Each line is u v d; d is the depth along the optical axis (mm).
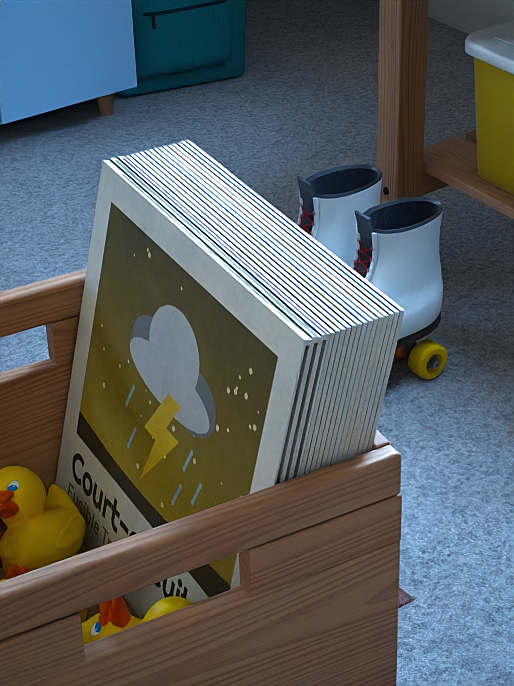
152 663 1050
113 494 1272
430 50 3559
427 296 2345
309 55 3553
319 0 3852
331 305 1049
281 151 3129
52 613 987
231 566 1114
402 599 1990
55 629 994
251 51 3582
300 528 1060
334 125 3228
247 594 1070
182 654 1060
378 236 2264
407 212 2350
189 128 3234
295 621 1100
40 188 3018
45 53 3085
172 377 1171
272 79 3441
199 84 3428
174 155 1252
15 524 1261
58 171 3079
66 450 1346
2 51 3029
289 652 1111
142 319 1206
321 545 1077
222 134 3205
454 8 3650
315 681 1139
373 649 1154
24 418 1329
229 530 1029
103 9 3118
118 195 1227
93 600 999
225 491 1114
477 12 3588
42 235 2856
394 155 2572
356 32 3665
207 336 1121
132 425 1234
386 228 2347
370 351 1044
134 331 1219
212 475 1128
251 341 1069
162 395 1186
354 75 3448
